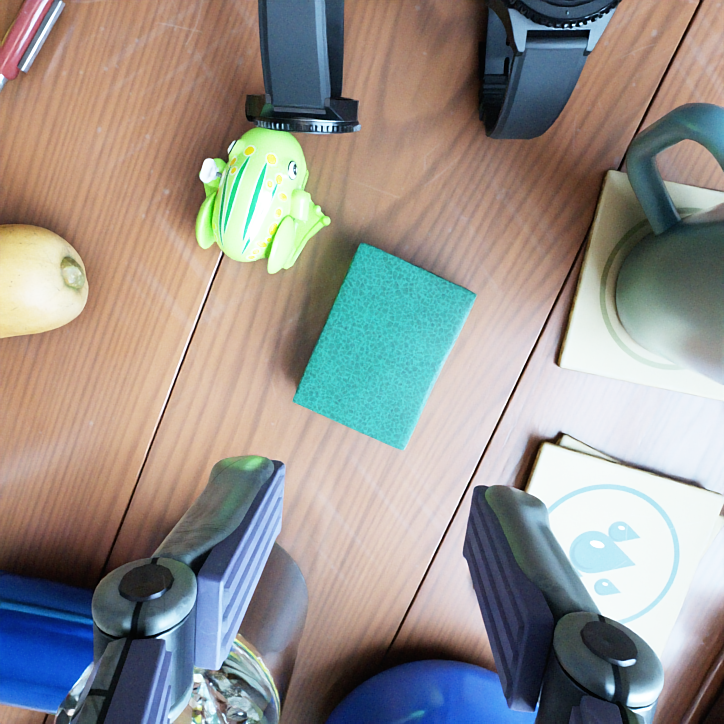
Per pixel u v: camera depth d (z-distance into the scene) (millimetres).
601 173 241
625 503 252
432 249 248
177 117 243
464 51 235
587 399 255
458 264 248
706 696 275
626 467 250
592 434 258
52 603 243
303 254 250
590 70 235
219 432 263
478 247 247
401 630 275
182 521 78
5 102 244
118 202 249
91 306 256
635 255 227
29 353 260
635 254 227
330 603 274
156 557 69
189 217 249
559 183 242
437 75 237
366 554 270
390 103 239
